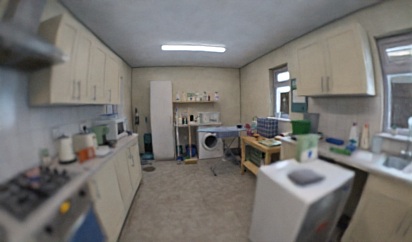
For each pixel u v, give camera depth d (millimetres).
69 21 695
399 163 478
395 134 606
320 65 1296
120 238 1052
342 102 1283
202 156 3585
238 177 2571
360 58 789
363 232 479
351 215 952
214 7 1360
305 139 1029
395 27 396
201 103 4061
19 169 435
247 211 1604
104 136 1482
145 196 1927
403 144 498
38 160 667
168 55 2956
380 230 333
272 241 783
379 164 564
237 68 4190
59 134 950
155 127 3304
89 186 765
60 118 1027
